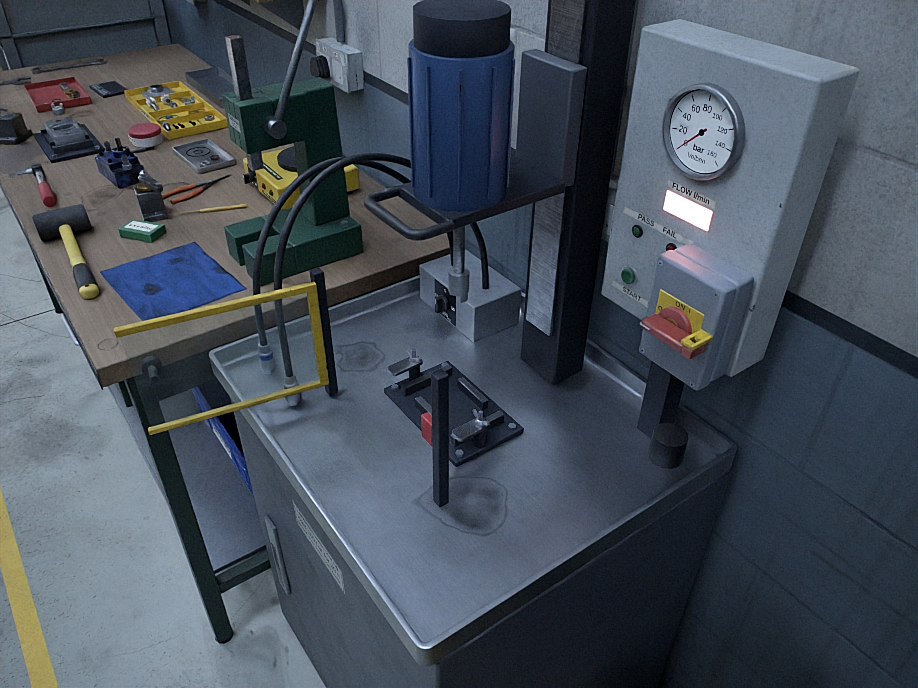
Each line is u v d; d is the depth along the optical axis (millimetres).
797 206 815
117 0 2611
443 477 1007
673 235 939
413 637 847
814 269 908
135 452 2296
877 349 876
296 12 1732
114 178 1726
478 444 1117
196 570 1605
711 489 1113
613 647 1222
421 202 936
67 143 1876
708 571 1281
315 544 1184
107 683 1709
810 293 924
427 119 855
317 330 1125
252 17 2068
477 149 871
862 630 1046
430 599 924
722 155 832
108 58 2541
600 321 1282
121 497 2152
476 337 1345
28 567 1958
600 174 1047
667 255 887
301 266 1434
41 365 2632
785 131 764
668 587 1231
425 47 820
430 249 1521
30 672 1728
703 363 892
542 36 1153
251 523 1806
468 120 847
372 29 1563
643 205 964
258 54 2127
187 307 1344
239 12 2133
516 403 1217
